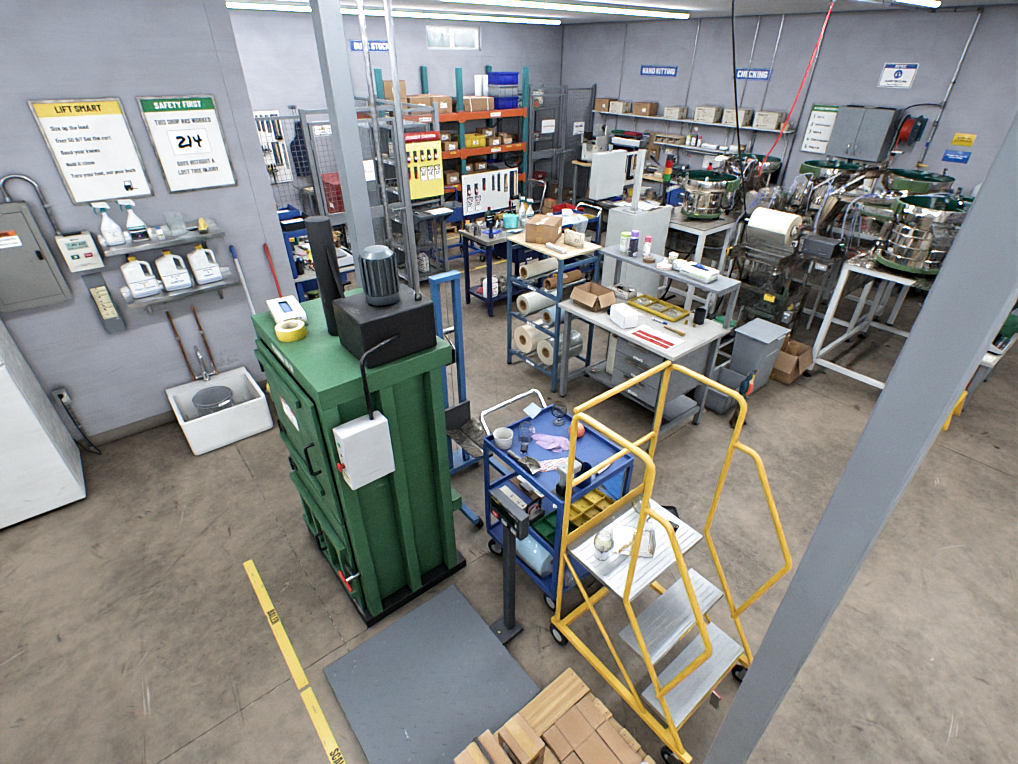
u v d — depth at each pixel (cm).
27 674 252.1
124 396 394.7
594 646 266.2
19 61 288.9
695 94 802.3
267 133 721.7
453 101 799.1
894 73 609.5
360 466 210.2
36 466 320.6
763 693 147.9
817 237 459.4
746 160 541.7
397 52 786.3
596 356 521.2
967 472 379.8
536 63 946.6
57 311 347.0
